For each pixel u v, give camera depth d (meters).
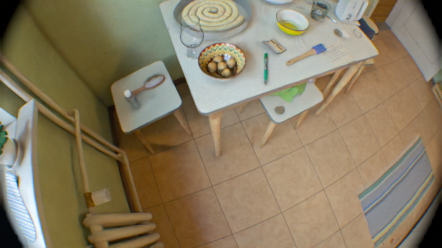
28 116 0.431
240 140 1.375
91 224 0.541
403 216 1.066
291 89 0.962
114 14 0.818
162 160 1.326
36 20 0.578
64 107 0.792
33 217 0.318
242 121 1.428
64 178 0.626
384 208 1.121
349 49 0.741
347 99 1.494
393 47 1.799
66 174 0.651
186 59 0.709
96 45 0.922
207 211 1.197
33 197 0.339
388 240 1.012
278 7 0.835
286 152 1.337
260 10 0.821
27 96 0.459
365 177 1.239
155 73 1.053
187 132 1.328
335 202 1.186
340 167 1.281
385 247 0.992
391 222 1.065
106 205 0.880
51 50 0.735
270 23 0.785
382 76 1.604
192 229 1.151
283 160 1.316
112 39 0.945
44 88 0.641
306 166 1.295
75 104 0.917
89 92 1.147
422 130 1.364
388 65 1.670
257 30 0.766
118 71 1.173
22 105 0.472
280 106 0.960
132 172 1.292
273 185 1.254
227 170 1.299
